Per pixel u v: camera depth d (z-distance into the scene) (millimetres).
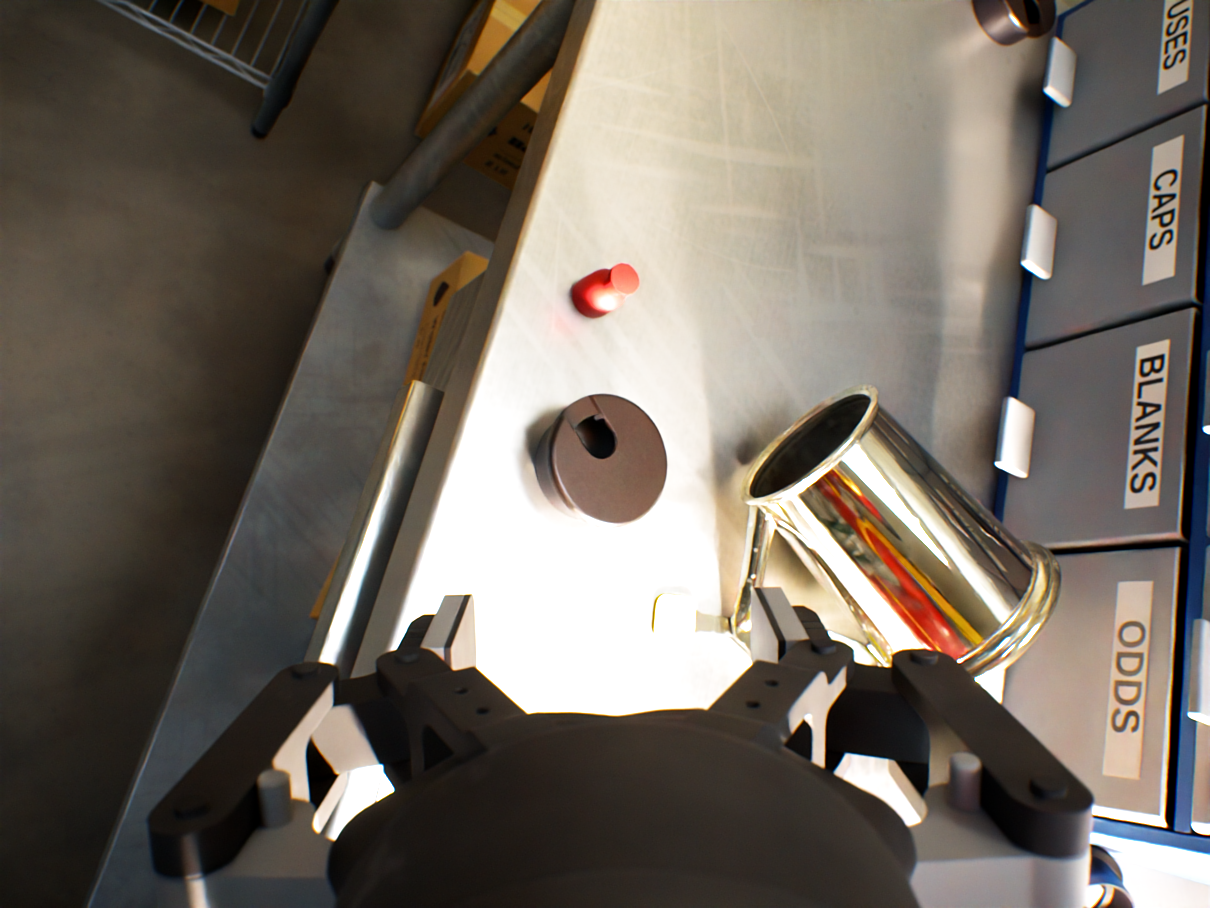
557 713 176
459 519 417
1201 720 425
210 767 156
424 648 202
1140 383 534
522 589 426
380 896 98
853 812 114
